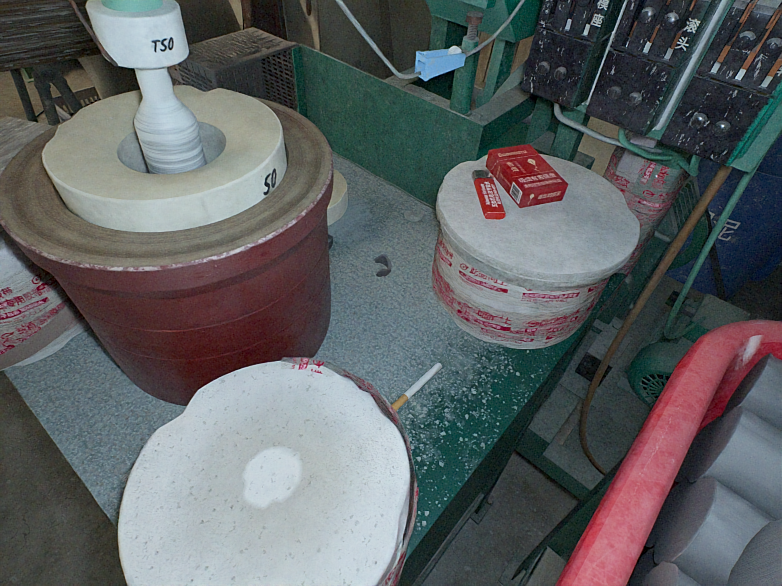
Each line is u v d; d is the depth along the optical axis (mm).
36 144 423
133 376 475
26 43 1035
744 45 397
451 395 522
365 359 549
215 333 407
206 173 365
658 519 376
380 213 734
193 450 326
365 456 328
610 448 1052
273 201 388
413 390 515
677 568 269
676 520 318
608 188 564
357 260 660
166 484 310
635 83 471
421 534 426
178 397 478
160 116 372
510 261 470
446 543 1000
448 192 547
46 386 508
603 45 497
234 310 396
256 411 347
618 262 477
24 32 1019
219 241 352
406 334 576
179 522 295
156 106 370
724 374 426
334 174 729
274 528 295
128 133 415
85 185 347
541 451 925
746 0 392
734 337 416
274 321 437
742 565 263
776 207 1355
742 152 482
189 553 284
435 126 658
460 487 455
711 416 480
